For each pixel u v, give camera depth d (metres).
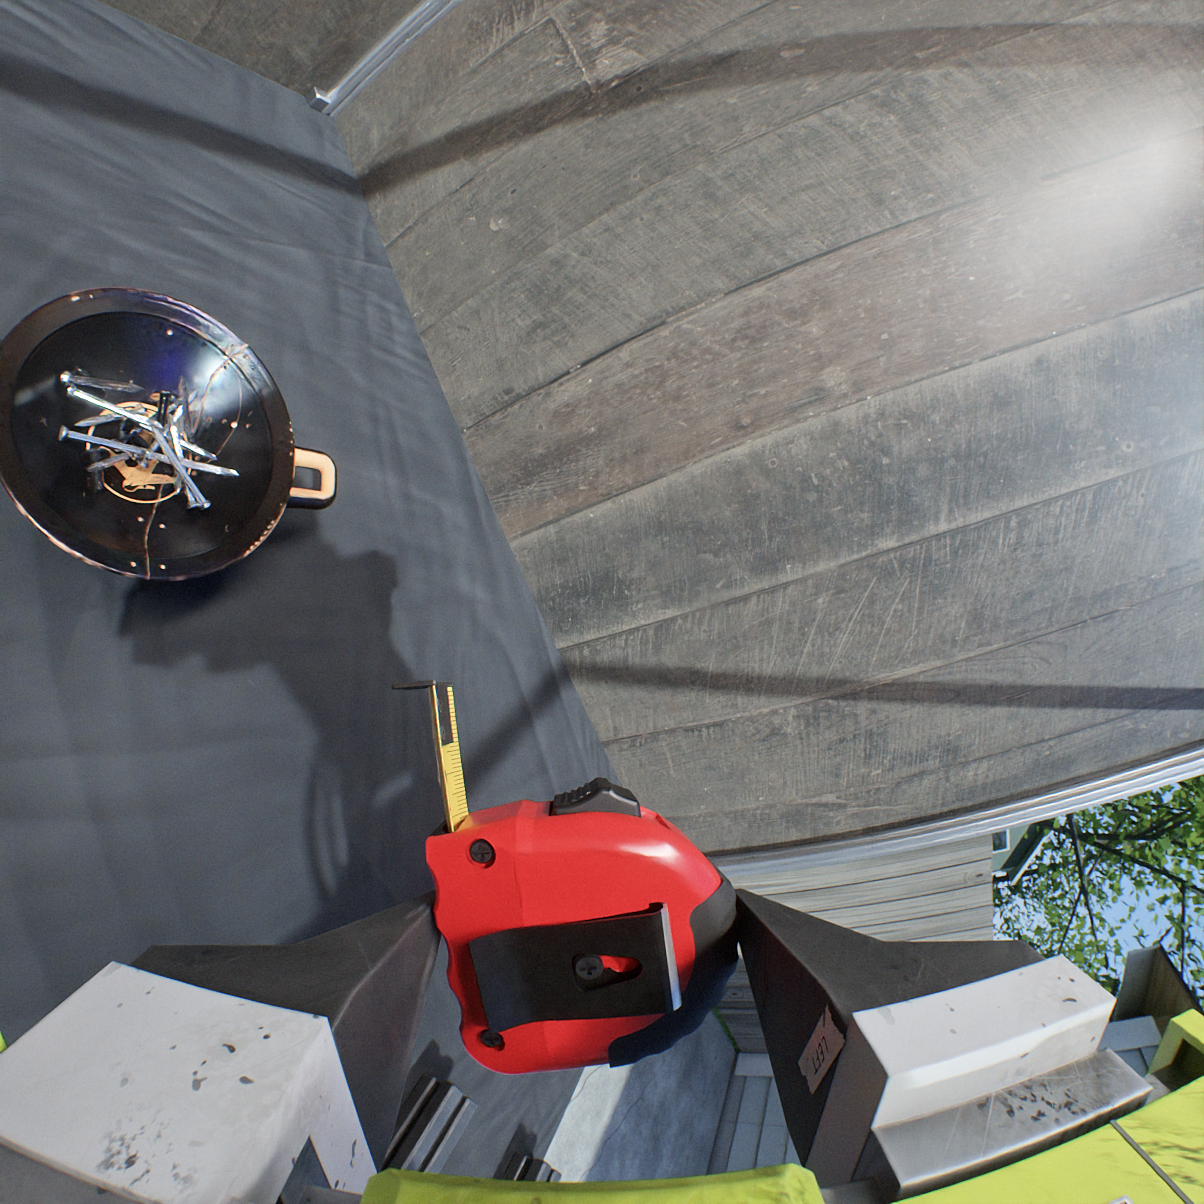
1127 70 0.200
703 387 0.418
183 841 0.202
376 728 0.333
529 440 0.488
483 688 0.440
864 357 0.364
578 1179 1.253
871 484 0.395
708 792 0.550
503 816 0.106
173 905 0.185
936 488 0.376
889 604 0.421
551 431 0.478
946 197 0.294
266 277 0.328
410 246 0.459
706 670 0.503
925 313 0.334
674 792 0.565
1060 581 0.355
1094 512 0.327
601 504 0.485
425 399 0.474
